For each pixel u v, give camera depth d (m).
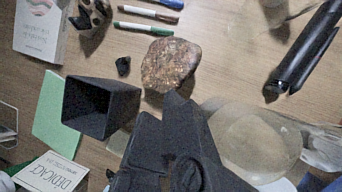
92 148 0.243
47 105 0.231
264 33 0.167
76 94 0.134
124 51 0.201
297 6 0.155
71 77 0.114
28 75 0.239
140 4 0.185
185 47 0.140
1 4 0.222
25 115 0.259
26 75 0.240
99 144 0.239
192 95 0.197
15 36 0.206
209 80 0.190
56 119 0.233
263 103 0.183
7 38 0.233
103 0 0.173
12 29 0.227
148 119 0.069
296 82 0.163
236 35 0.174
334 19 0.125
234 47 0.177
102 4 0.179
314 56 0.155
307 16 0.155
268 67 0.174
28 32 0.200
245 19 0.168
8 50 0.237
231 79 0.185
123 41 0.199
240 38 0.173
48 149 0.265
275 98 0.179
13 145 0.283
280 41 0.166
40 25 0.194
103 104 0.202
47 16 0.190
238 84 0.185
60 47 0.205
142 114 0.069
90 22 0.178
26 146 0.275
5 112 0.268
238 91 0.186
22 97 0.252
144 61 0.175
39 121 0.242
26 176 0.203
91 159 0.249
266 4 0.157
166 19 0.178
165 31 0.177
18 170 0.223
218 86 0.189
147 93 0.207
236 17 0.169
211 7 0.172
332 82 0.163
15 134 0.263
